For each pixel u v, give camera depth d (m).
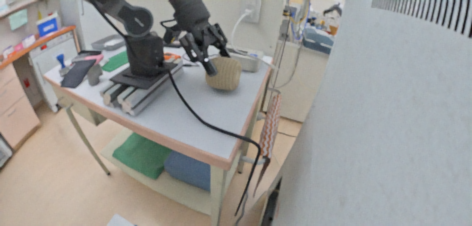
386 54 0.156
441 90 0.062
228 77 0.363
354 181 0.175
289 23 0.993
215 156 0.265
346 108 0.269
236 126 0.320
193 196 0.756
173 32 0.365
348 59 0.295
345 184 0.195
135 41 0.302
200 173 0.734
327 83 0.423
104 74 0.453
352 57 0.275
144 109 0.338
